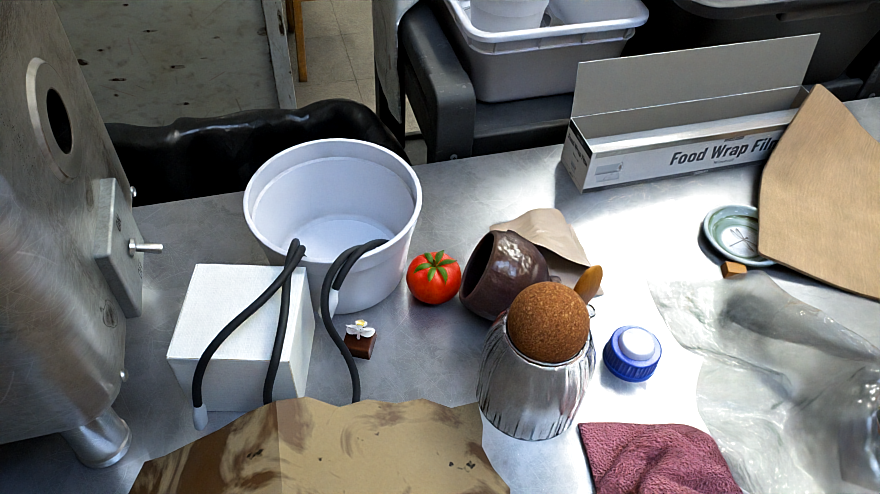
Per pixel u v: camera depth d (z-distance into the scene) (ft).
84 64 4.982
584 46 2.850
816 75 3.144
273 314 1.848
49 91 1.476
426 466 1.787
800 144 2.690
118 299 1.719
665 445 1.827
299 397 1.928
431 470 1.784
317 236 2.443
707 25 2.676
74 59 1.719
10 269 1.217
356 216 2.514
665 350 2.183
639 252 2.468
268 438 1.709
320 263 1.932
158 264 2.334
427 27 2.944
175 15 4.889
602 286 2.353
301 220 2.453
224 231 2.451
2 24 1.281
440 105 2.630
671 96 2.710
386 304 2.260
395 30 3.019
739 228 2.574
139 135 3.322
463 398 2.034
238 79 5.418
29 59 1.393
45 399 1.471
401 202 2.330
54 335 1.376
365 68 7.814
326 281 1.883
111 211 1.690
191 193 3.568
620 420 2.006
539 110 3.002
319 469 1.679
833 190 2.697
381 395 2.029
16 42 1.337
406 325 2.205
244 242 2.419
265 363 1.759
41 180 1.342
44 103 1.399
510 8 2.738
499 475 1.876
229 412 1.970
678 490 1.668
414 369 2.094
